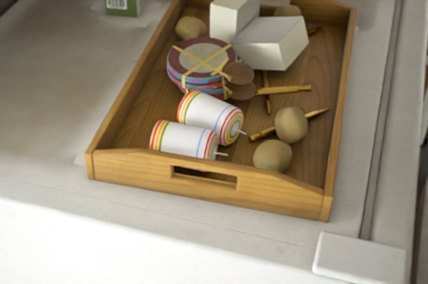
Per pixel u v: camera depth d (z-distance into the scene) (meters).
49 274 0.881
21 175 0.839
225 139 0.852
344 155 0.880
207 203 0.808
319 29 1.099
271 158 0.808
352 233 0.775
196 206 0.803
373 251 0.739
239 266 0.755
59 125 0.916
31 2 1.179
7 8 1.214
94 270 0.845
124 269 0.824
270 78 0.997
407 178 0.854
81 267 0.849
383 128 0.951
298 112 0.852
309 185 0.764
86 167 0.822
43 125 0.916
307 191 0.759
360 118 0.942
